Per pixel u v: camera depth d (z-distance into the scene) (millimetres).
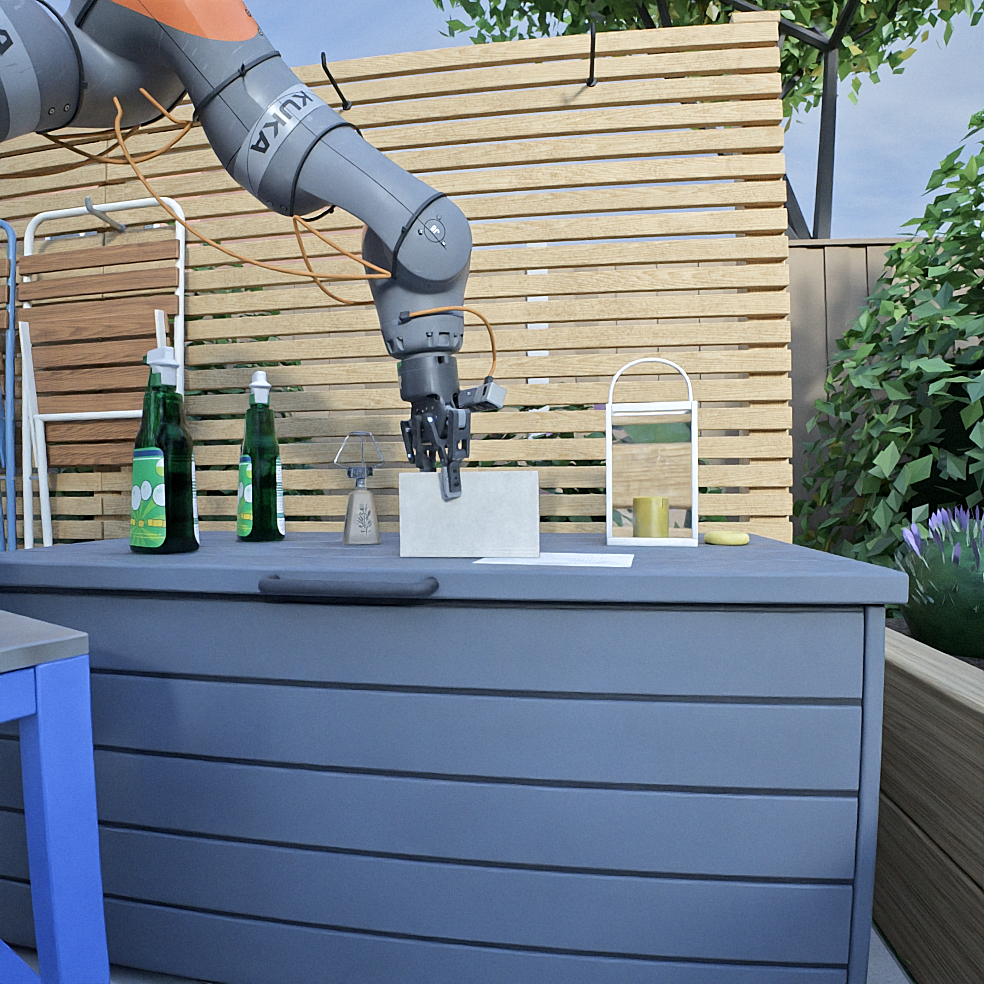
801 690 615
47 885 405
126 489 1405
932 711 713
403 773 679
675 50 1235
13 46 486
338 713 685
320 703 688
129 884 727
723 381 1217
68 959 408
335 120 657
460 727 665
